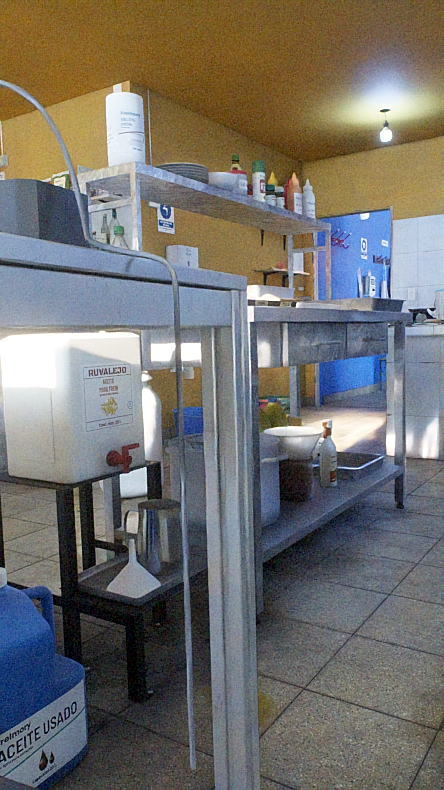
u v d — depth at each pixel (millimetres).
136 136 1902
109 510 2022
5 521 2852
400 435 2827
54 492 3366
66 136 4814
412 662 1542
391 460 3933
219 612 696
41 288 394
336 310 2095
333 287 7194
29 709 1097
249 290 2407
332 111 5187
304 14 3590
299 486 2271
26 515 2939
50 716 1137
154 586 1503
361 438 4767
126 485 3138
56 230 480
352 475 2565
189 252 4885
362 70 4387
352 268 7657
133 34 3767
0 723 1049
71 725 1182
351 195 6465
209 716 1348
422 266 6141
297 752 1224
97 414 1576
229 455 672
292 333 1894
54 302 406
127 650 1407
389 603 1878
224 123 5403
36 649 1107
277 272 6024
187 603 507
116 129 1890
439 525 2608
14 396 1585
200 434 2255
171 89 4624
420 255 6141
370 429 5185
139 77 4393
